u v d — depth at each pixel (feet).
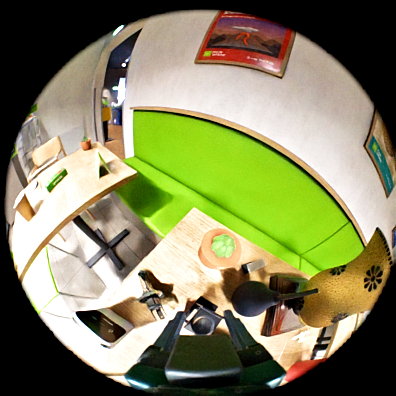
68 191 0.636
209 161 1.925
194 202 2.261
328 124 0.644
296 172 1.247
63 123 1.854
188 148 1.968
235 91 1.109
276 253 1.863
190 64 0.946
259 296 0.361
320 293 0.233
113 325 0.178
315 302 0.222
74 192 0.664
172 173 2.580
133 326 0.265
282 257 1.820
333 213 1.094
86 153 1.142
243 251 0.776
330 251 1.359
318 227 1.389
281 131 1.182
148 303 0.337
